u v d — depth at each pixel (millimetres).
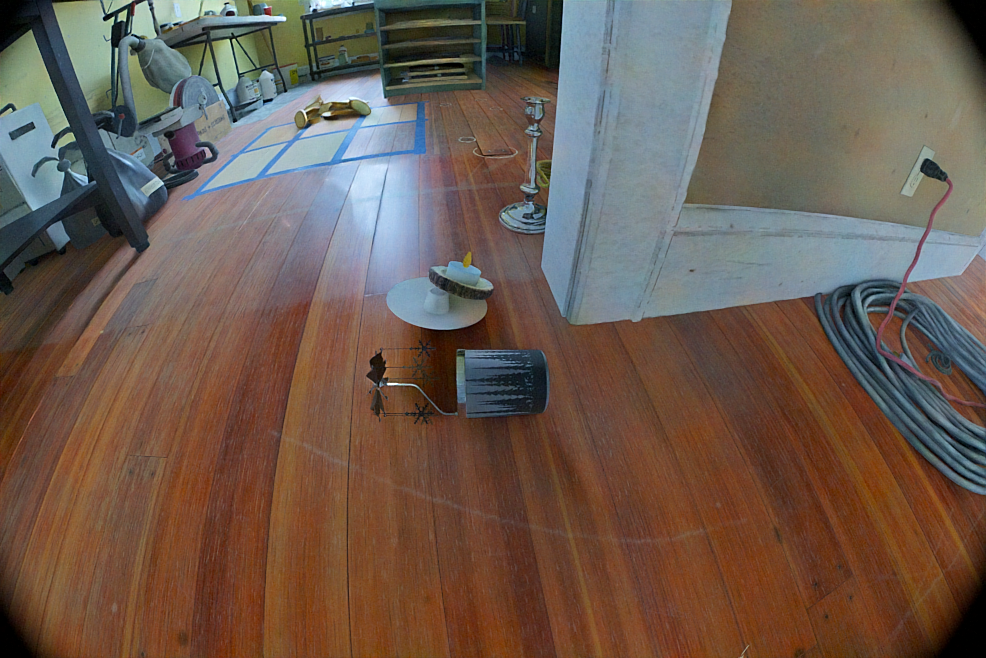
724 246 430
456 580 278
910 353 421
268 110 1961
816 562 242
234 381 431
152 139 1553
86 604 182
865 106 288
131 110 1035
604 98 296
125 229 647
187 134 1050
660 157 330
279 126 1505
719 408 399
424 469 359
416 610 256
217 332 497
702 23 225
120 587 211
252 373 442
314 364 456
